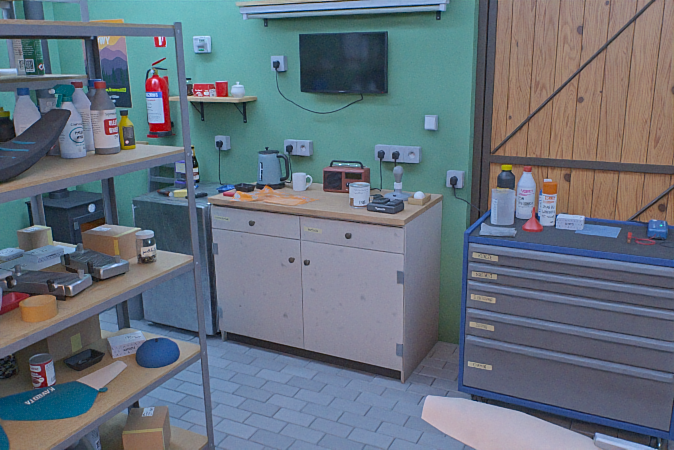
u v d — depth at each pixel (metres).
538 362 2.786
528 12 3.245
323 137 3.834
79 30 1.850
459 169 3.491
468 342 2.885
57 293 2.028
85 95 2.261
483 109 3.445
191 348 2.533
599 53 3.126
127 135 2.295
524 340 2.791
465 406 1.188
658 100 3.073
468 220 3.592
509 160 3.453
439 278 3.696
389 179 3.701
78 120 2.127
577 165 3.297
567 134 3.303
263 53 3.883
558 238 2.724
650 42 3.028
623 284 2.527
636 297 2.529
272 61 3.809
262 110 3.987
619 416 2.679
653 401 2.598
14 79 2.172
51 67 4.645
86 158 2.136
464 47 3.316
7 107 4.371
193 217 2.390
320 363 3.568
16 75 2.527
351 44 3.527
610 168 3.227
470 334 2.904
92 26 1.890
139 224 3.893
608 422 2.707
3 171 1.717
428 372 3.448
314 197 3.555
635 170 3.176
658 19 2.990
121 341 2.493
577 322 2.663
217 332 3.957
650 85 3.073
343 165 3.702
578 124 3.266
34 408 2.093
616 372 2.639
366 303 3.294
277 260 3.492
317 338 3.497
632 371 2.578
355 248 3.243
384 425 2.972
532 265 2.691
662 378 2.530
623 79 3.120
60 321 1.905
